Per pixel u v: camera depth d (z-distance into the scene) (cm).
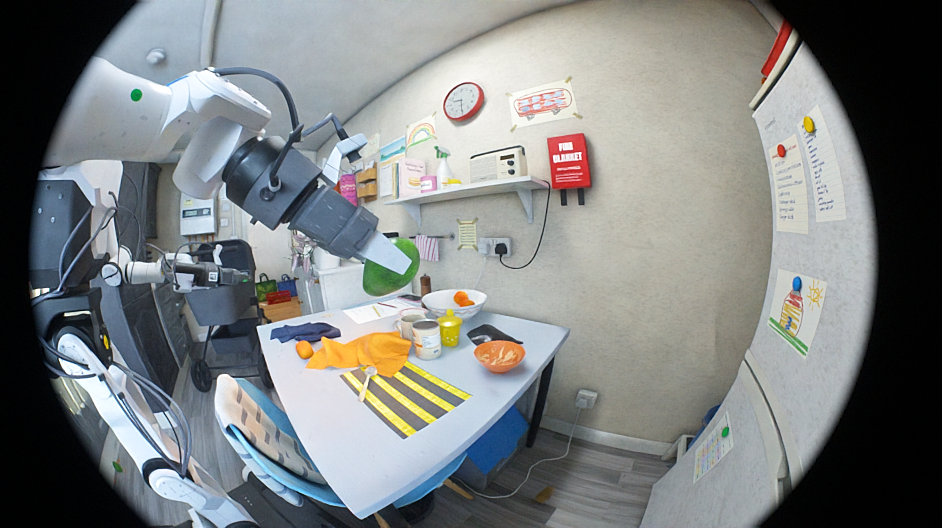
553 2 53.0
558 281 89.3
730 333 42.4
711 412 37.9
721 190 42.4
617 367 74.2
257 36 50.7
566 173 76.8
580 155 71.8
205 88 7.1
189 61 36.6
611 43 50.5
